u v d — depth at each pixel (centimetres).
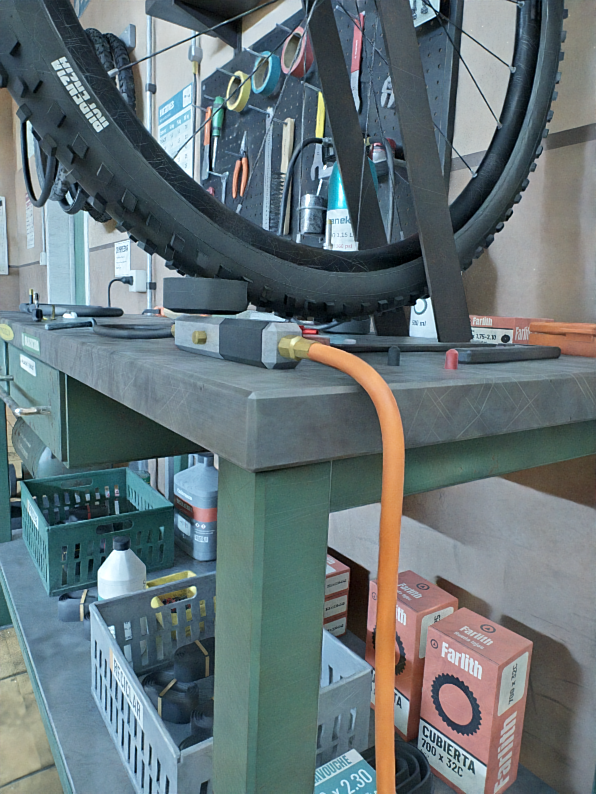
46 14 39.2
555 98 71.9
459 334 64.4
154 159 45.4
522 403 38.2
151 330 53.6
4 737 118.3
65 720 89.5
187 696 89.6
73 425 66.3
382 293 60.4
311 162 122.4
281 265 53.1
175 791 63.7
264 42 135.2
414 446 32.9
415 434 32.5
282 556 29.5
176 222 46.1
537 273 81.7
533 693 86.4
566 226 77.7
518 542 87.0
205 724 83.8
